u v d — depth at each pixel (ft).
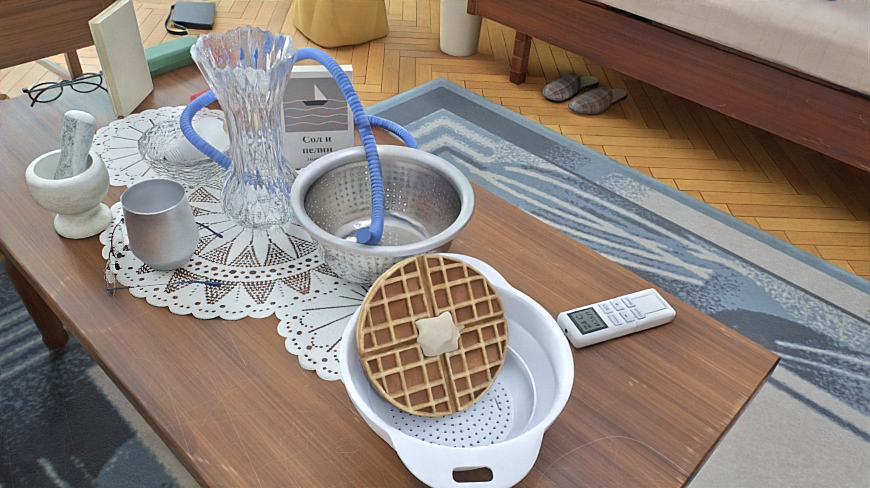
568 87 7.823
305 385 2.534
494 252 3.193
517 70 7.962
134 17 3.904
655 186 6.535
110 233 3.136
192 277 2.943
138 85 4.021
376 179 3.054
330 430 2.389
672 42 6.442
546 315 2.459
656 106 7.867
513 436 2.387
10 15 4.770
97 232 3.111
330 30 8.406
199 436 2.340
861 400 4.648
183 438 2.330
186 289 2.874
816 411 4.552
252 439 2.343
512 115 7.451
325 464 2.286
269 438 2.350
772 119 6.108
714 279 5.532
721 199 6.470
